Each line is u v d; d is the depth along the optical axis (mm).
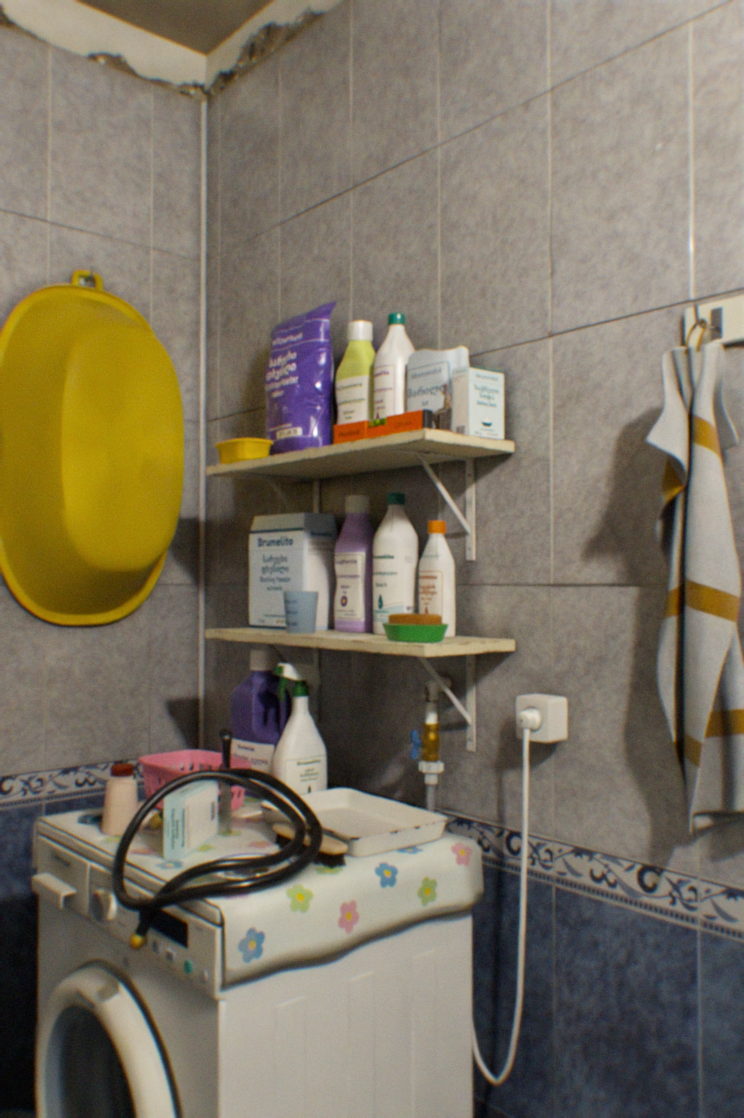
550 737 1448
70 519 1881
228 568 2230
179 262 2292
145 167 2237
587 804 1444
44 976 1623
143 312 2226
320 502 1964
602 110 1444
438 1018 1449
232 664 2209
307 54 2024
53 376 1897
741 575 1262
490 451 1553
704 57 1316
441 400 1589
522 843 1459
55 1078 1517
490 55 1621
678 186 1342
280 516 1892
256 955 1213
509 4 1590
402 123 1790
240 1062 1213
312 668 1745
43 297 2058
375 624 1681
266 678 1812
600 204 1443
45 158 2077
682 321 1335
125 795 1533
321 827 1393
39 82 2072
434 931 1447
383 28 1836
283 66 2092
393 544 1661
